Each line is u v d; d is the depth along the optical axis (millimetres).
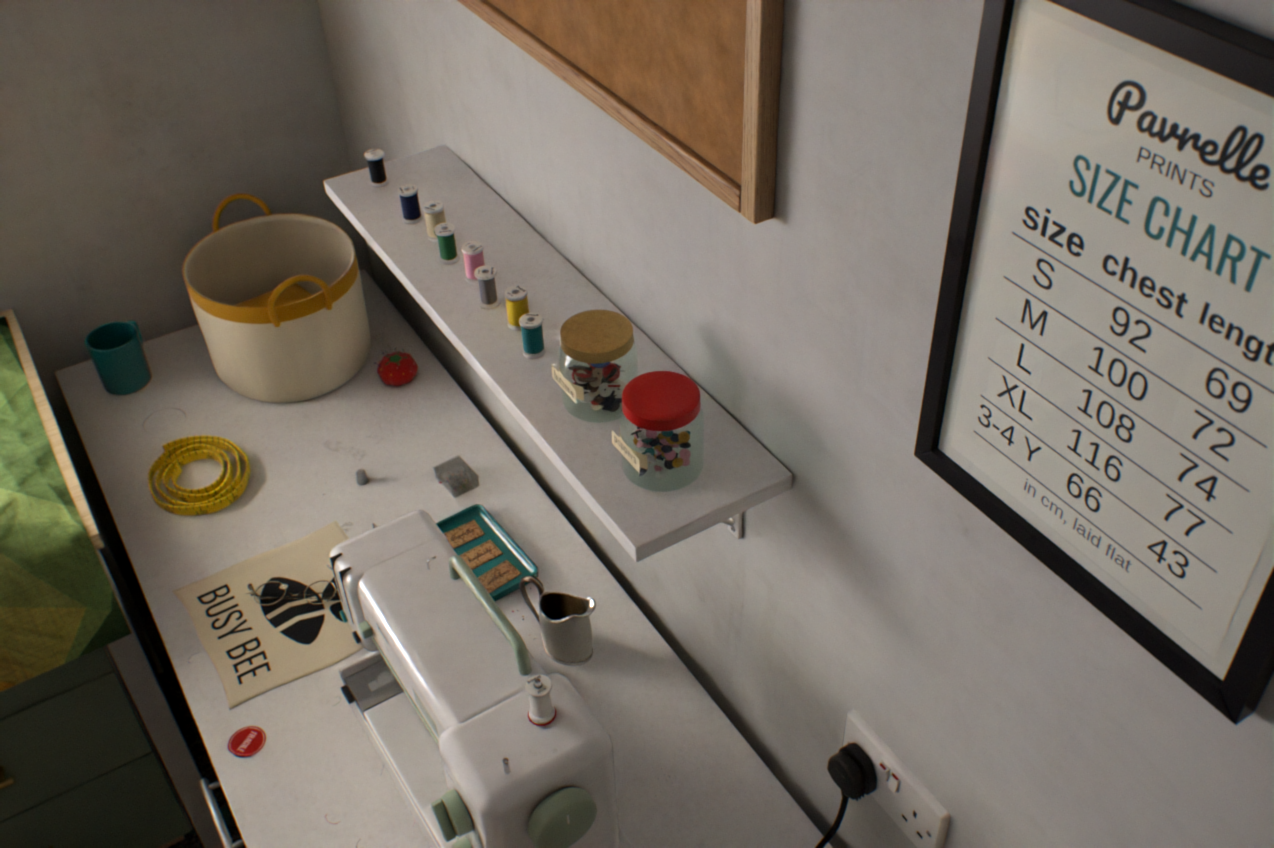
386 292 2309
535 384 1301
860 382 1031
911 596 1084
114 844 1965
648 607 1685
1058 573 865
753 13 935
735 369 1215
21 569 1556
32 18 1794
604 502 1162
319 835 1408
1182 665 790
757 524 1298
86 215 1993
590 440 1230
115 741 1847
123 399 2025
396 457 1901
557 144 1390
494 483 1851
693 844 1389
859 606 1172
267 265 2140
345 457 1903
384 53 1807
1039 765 1007
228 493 1831
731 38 987
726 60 1005
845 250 981
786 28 943
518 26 1323
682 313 1271
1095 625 882
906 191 889
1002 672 1005
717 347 1231
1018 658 978
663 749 1486
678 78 1081
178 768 1932
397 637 1269
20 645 1613
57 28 1819
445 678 1225
